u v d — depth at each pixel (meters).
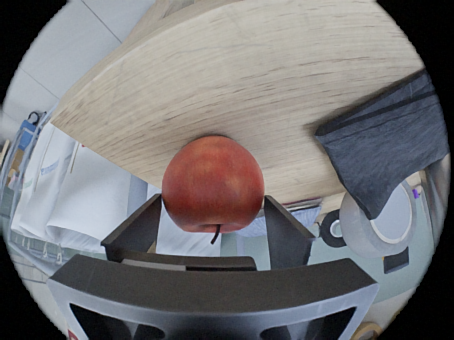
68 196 0.290
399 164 0.158
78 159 0.431
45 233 0.389
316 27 0.065
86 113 0.105
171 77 0.092
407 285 0.324
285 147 0.157
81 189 0.291
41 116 0.970
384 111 0.093
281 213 0.104
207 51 0.080
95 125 0.117
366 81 0.089
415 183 0.300
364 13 0.051
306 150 0.162
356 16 0.054
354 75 0.087
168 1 0.187
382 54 0.069
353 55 0.075
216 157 0.113
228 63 0.087
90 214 0.274
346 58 0.078
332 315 0.051
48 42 0.537
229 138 0.143
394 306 0.316
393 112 0.091
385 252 0.154
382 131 0.108
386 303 0.337
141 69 0.084
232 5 0.059
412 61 0.065
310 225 0.436
